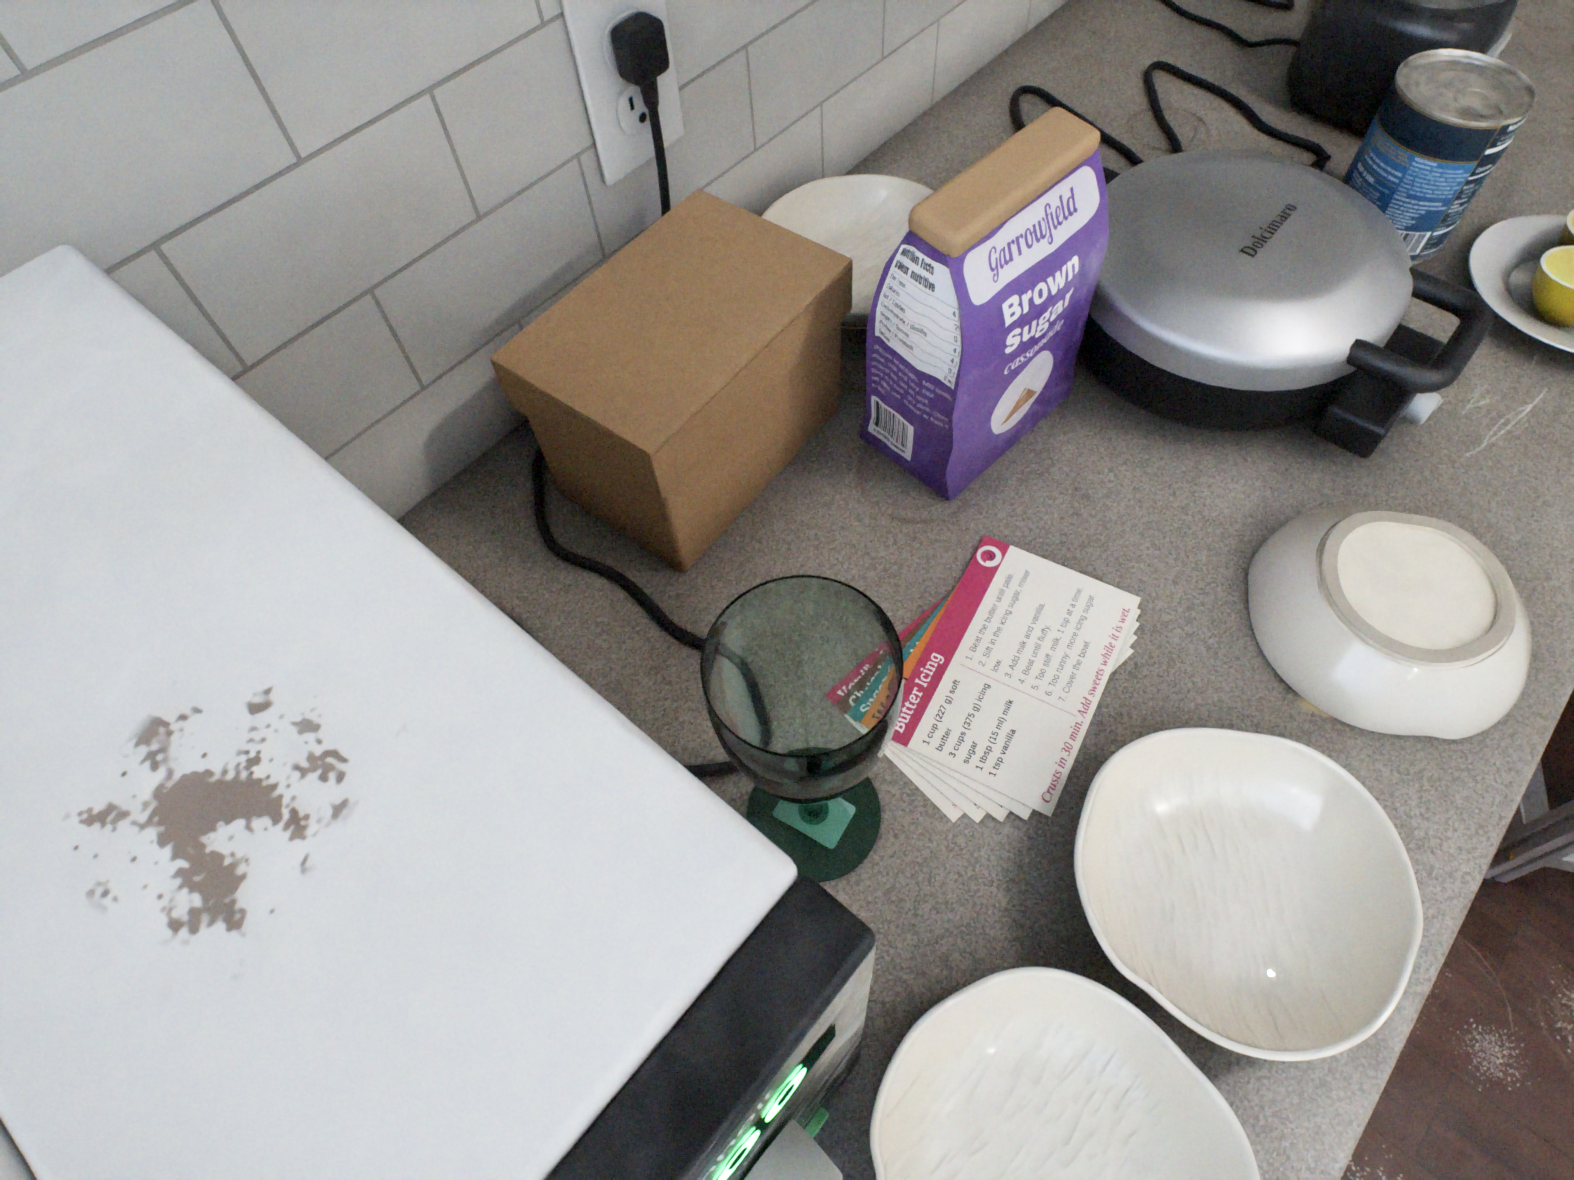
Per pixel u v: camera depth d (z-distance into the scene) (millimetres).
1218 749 478
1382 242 584
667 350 509
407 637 237
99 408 283
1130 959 430
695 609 565
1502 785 493
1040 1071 421
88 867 209
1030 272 504
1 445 276
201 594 246
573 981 193
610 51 529
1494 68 646
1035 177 478
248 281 449
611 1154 178
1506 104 624
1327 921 450
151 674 234
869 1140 417
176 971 196
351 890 204
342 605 243
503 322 585
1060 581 564
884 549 584
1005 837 487
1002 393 559
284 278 462
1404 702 497
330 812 214
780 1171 257
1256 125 798
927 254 479
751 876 203
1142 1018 403
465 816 212
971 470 598
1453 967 1295
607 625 561
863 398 651
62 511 262
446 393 581
